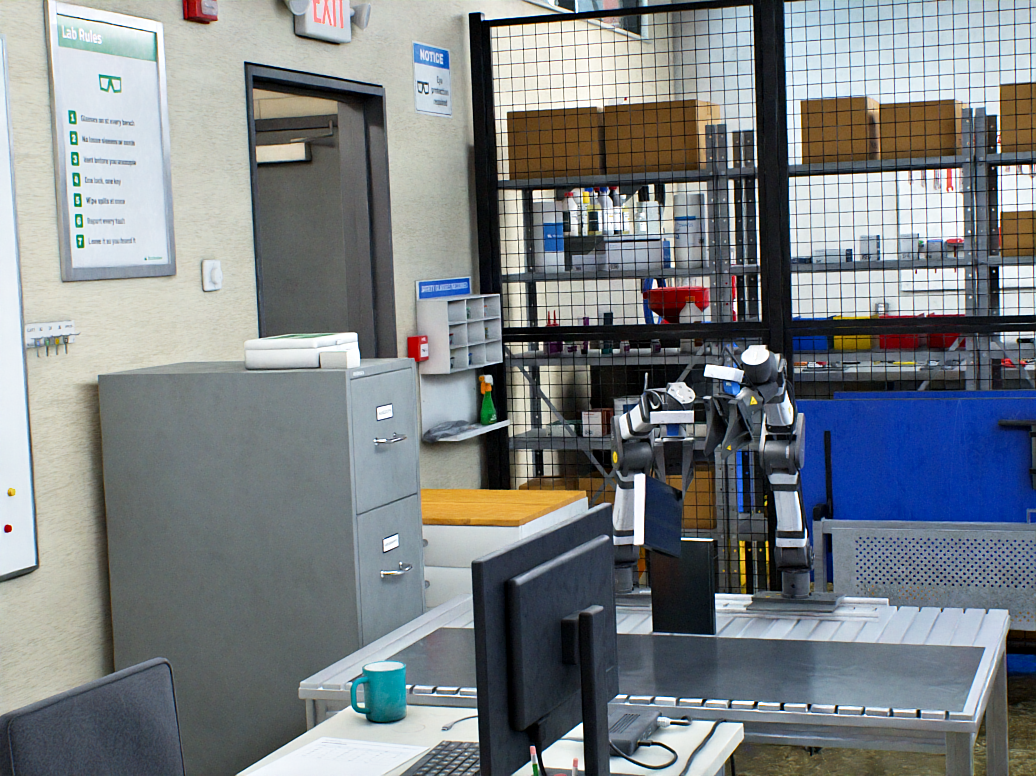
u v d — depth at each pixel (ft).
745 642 12.550
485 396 22.132
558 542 8.946
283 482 13.698
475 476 22.439
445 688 11.594
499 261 22.256
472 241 22.426
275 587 13.803
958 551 17.778
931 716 10.567
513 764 8.394
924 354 20.713
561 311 25.761
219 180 16.375
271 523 13.765
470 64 22.427
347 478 13.513
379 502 13.998
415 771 9.388
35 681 13.629
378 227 19.939
